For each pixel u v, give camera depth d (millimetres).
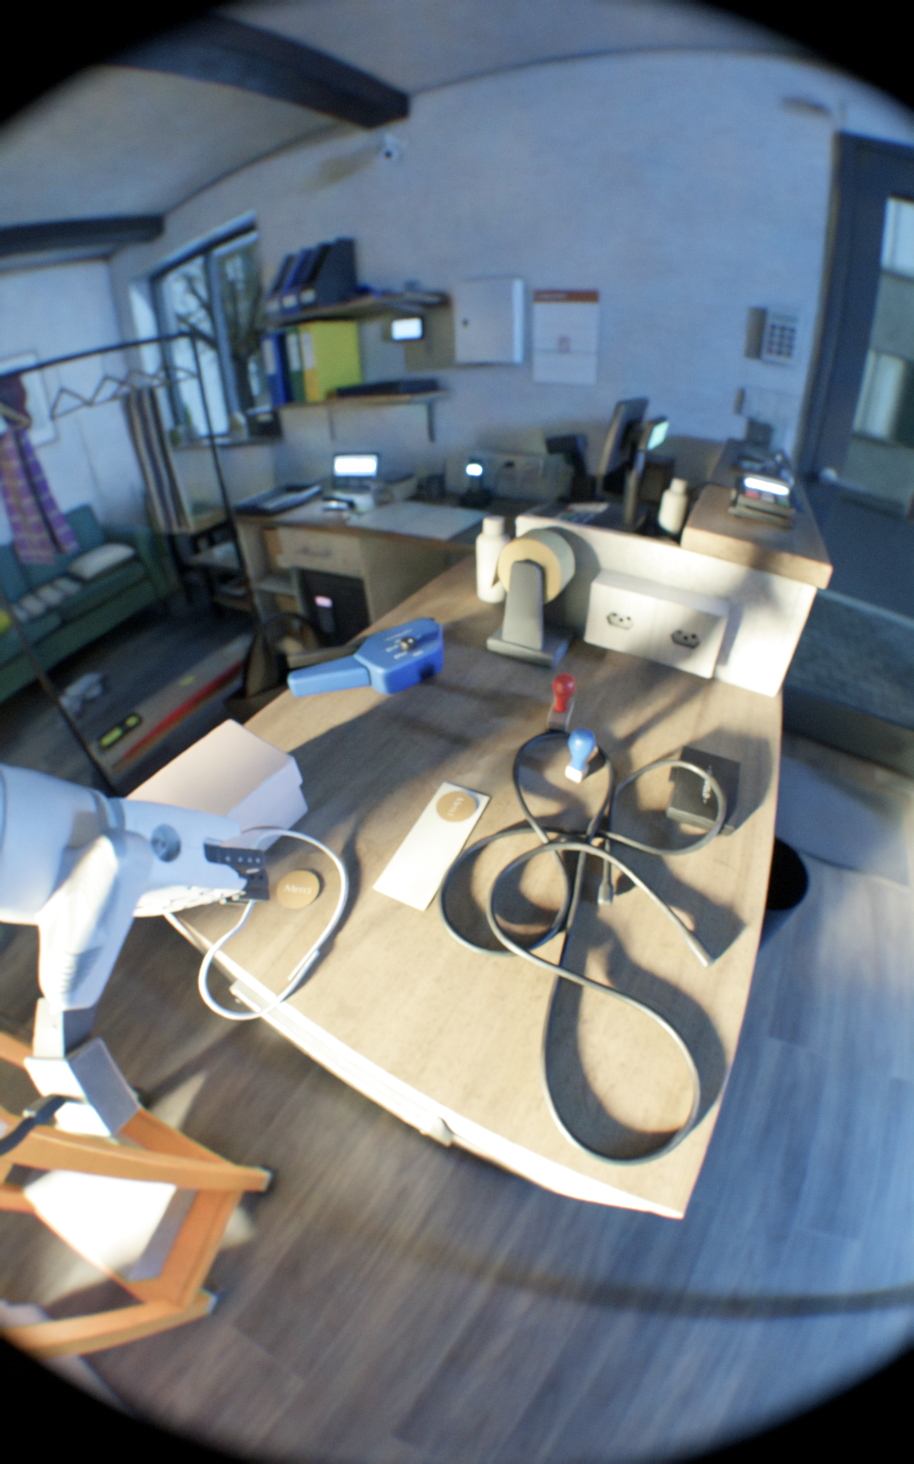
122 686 2273
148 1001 1114
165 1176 476
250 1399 415
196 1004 1124
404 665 619
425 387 1648
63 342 1981
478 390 1677
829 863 1377
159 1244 511
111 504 2769
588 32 583
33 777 181
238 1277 628
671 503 971
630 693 627
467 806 492
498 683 649
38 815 170
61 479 2383
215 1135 872
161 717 1776
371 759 549
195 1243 556
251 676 1673
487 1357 529
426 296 1383
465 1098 292
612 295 1243
